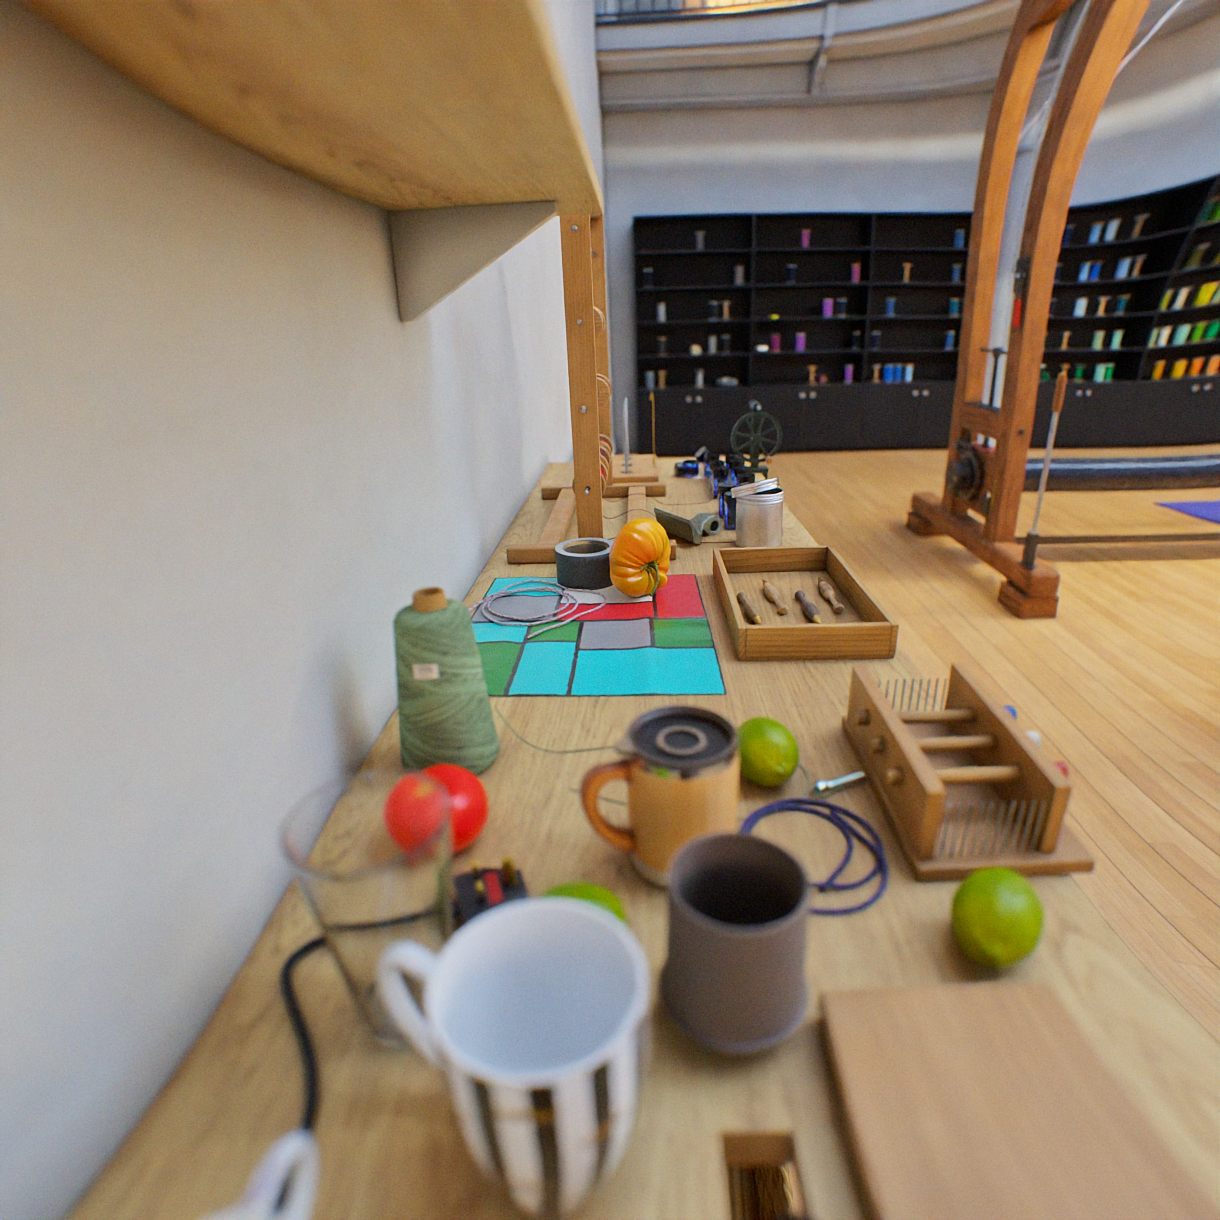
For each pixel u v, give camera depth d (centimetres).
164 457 40.6
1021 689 248.4
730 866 43.1
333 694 63.5
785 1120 36.3
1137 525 429.3
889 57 555.5
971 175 611.8
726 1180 107.6
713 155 612.8
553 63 36.2
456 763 64.2
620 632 95.3
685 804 49.0
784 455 672.2
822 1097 37.4
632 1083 30.1
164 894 39.5
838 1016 39.4
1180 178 615.4
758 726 62.4
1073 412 650.5
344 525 66.6
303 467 58.6
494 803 62.6
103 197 36.9
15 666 30.6
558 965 36.6
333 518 64.3
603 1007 36.4
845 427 662.9
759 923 44.3
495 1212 33.1
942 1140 33.2
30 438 31.7
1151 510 460.3
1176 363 643.6
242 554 49.2
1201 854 170.5
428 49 32.9
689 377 684.8
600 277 150.6
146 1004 38.1
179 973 40.6
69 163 35.6
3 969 31.1
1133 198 590.3
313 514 60.3
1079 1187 32.5
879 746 59.7
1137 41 571.7
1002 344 635.5
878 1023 38.8
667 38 524.5
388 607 77.6
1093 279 618.1
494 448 135.5
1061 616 305.4
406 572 83.7
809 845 56.3
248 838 48.7
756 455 188.1
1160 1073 39.2
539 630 95.4
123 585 37.1
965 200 619.4
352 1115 37.3
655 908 50.8
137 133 39.9
